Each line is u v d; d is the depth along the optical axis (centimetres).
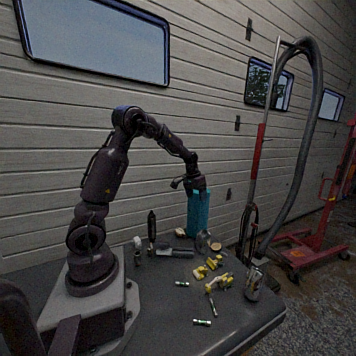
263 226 178.8
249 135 128.5
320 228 127.6
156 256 72.6
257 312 50.1
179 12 79.8
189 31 84.8
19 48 57.2
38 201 71.7
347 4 147.3
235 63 104.0
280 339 84.6
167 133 45.4
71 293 36.0
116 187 37.3
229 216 143.4
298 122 158.6
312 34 134.6
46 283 57.8
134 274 62.7
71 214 79.7
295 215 213.9
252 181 87.6
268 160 150.4
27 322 17.8
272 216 183.0
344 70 177.4
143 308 50.3
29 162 66.7
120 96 76.7
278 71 87.3
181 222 117.0
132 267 66.1
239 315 49.1
